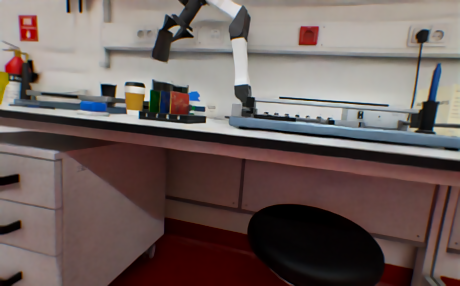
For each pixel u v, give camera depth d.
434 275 0.962
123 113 0.742
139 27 1.160
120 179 0.816
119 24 1.197
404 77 0.979
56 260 0.616
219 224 1.270
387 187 0.976
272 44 1.022
